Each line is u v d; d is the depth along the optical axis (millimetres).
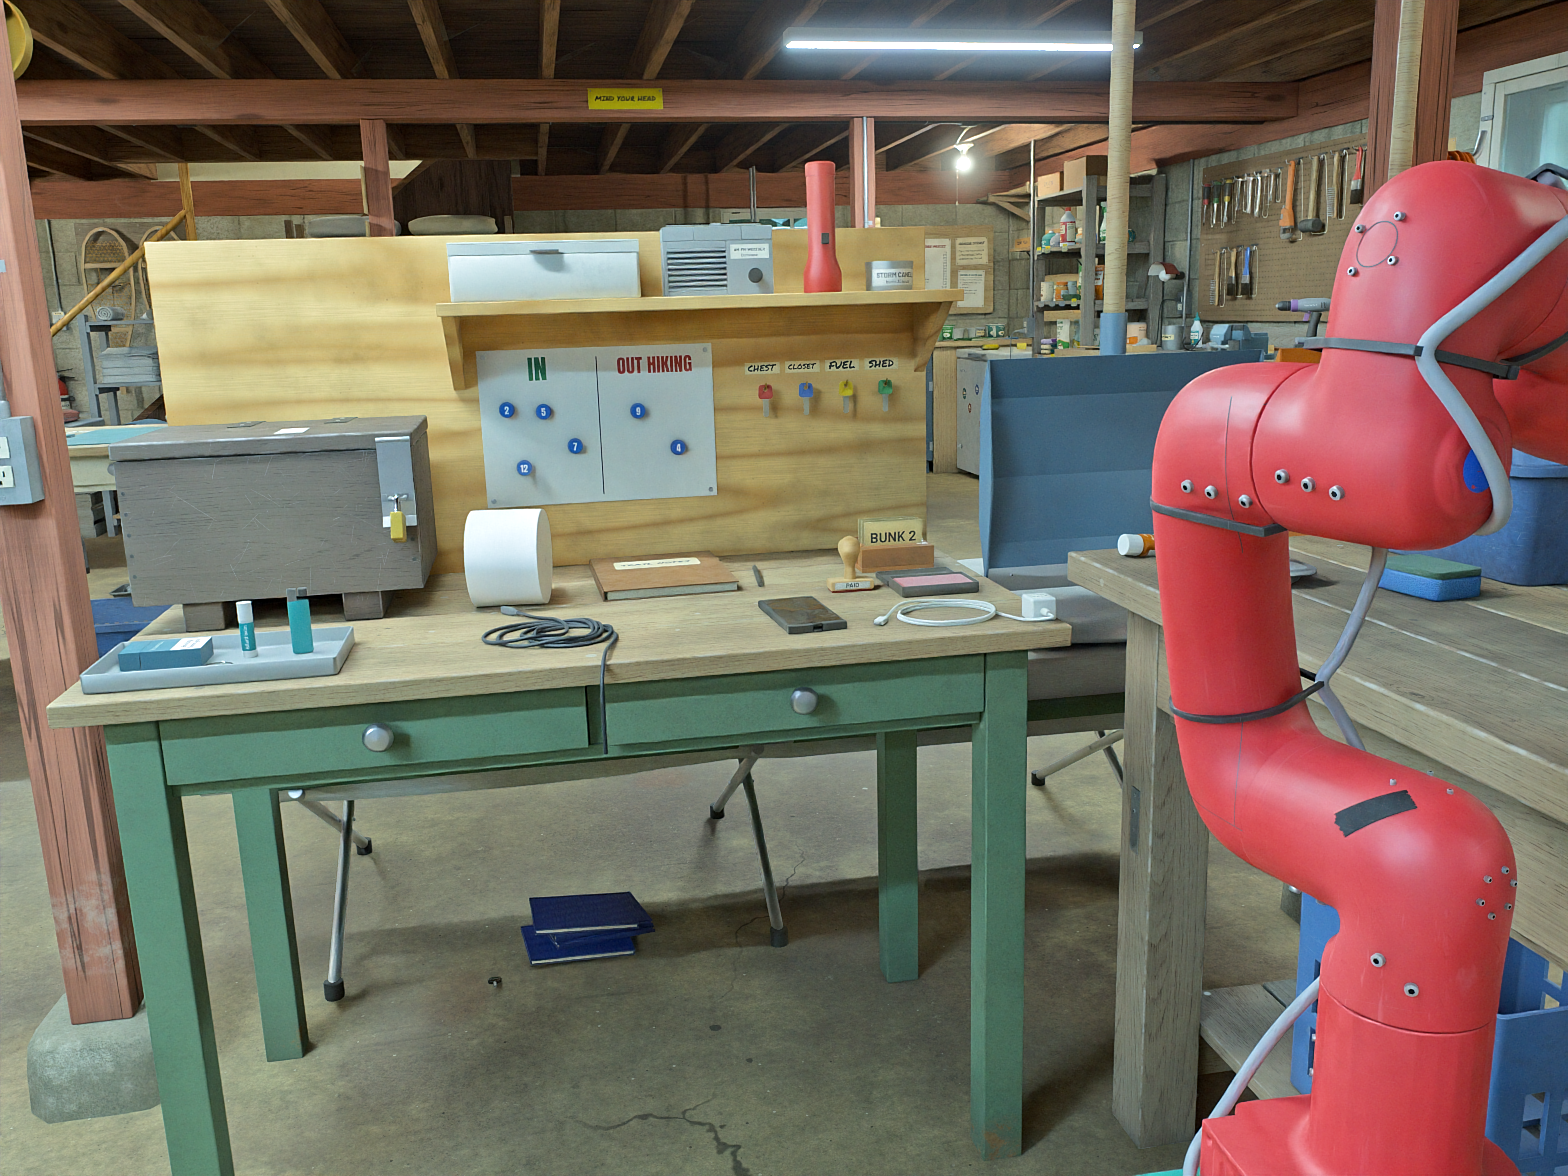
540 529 1716
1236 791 667
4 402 1703
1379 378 522
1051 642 1544
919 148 8168
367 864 2739
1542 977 1587
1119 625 2437
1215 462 602
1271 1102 700
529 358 1931
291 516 1631
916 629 1550
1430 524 523
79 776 1839
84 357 6979
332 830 2929
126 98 4772
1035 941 2323
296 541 1638
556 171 8539
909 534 1913
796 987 2191
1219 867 2601
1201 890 1676
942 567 1871
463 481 1952
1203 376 633
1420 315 511
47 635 1791
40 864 2787
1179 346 6151
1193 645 664
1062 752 3292
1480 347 517
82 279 8075
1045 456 1933
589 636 1544
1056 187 7155
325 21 4557
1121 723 2412
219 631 1647
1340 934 618
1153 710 1610
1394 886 582
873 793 3054
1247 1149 662
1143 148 7084
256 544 1630
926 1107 1851
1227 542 639
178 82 4795
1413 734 1031
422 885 2630
